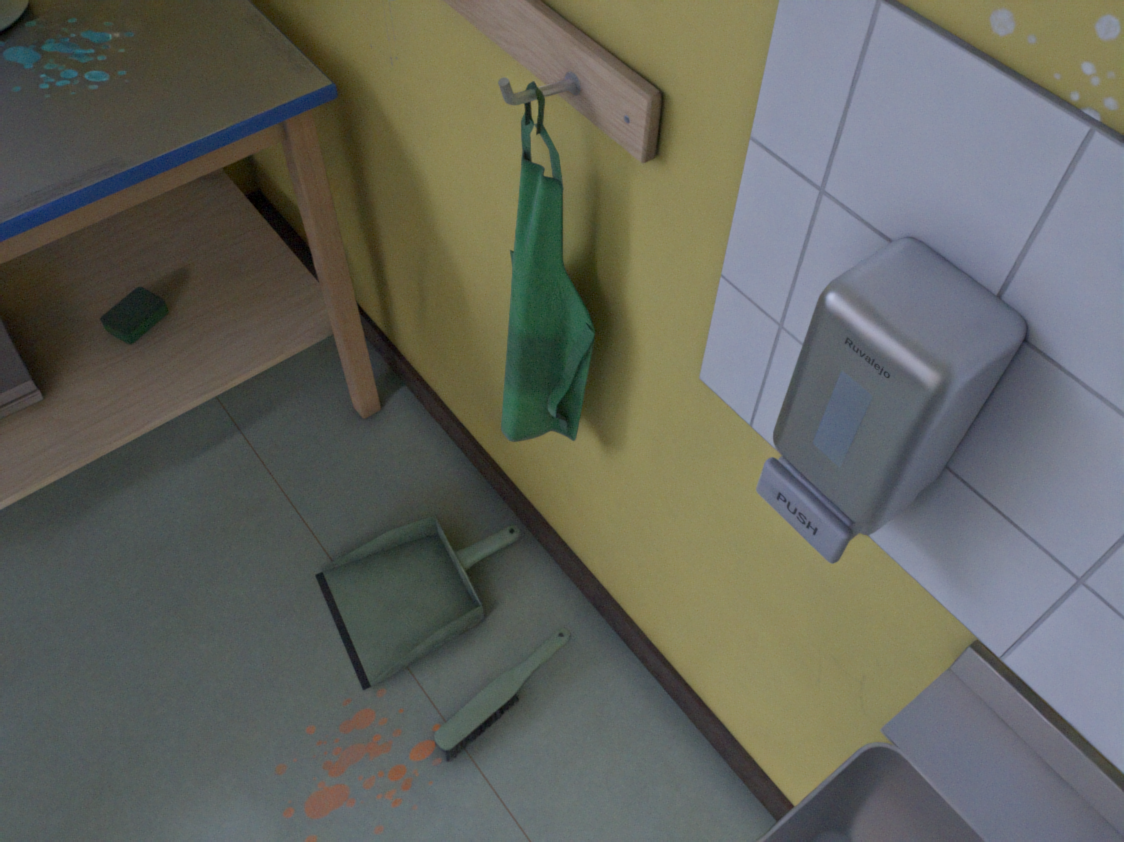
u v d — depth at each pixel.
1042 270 0.588
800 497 0.763
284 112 1.255
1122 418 0.595
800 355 0.685
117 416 1.597
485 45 1.009
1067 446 0.641
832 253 0.731
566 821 1.450
